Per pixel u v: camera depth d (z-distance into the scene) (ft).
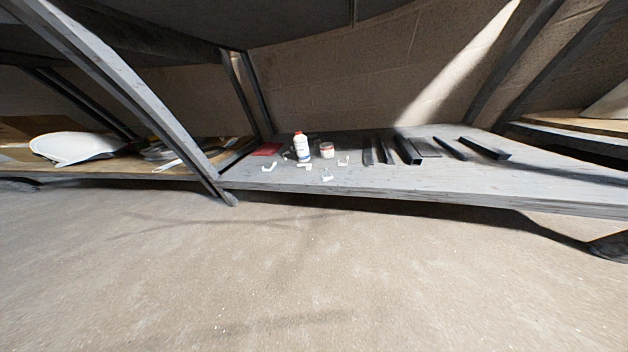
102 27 1.936
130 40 2.082
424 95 2.941
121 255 2.269
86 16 1.874
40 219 3.268
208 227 2.412
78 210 3.345
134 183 4.048
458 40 2.490
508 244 1.720
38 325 1.826
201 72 3.656
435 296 1.401
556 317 1.343
